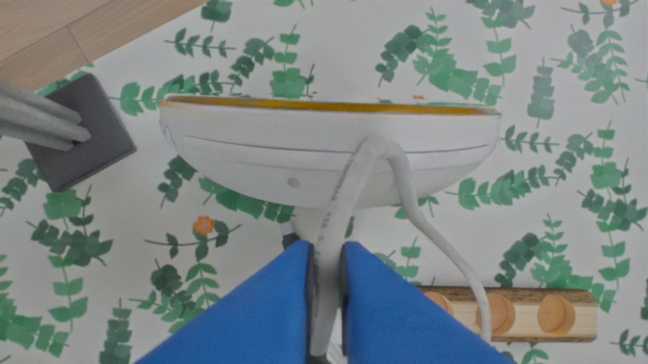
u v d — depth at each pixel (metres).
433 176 0.187
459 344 0.079
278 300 0.093
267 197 0.199
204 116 0.180
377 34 0.340
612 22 0.356
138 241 0.319
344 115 0.164
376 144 0.131
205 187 0.324
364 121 0.165
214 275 0.322
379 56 0.339
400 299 0.094
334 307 0.120
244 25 0.332
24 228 0.313
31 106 0.251
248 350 0.077
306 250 0.118
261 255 0.326
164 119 0.205
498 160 0.344
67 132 0.278
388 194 0.190
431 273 0.336
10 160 0.314
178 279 0.320
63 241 0.315
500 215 0.342
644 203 0.352
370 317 0.087
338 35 0.337
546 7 0.352
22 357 0.309
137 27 1.128
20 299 0.311
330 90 0.335
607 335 0.345
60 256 0.314
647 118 0.355
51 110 0.269
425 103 0.184
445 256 0.337
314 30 0.336
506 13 0.349
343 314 0.099
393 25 0.341
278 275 0.104
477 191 0.341
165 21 1.134
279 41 0.333
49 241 0.314
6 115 0.219
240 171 0.184
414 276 0.334
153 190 0.321
